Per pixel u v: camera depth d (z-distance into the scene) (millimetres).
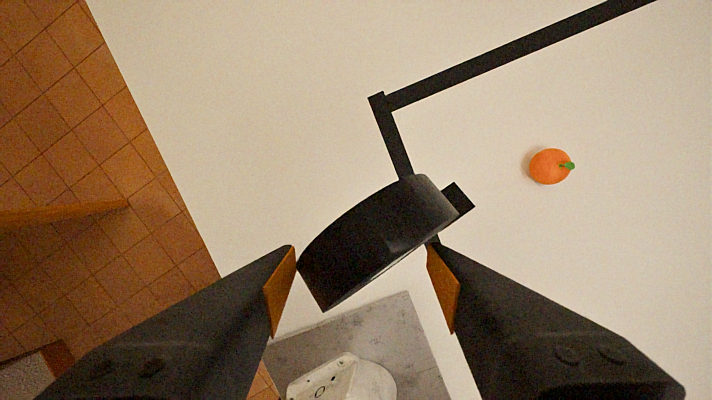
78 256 1307
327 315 523
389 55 454
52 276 1325
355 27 449
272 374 527
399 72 457
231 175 490
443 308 102
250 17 452
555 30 441
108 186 1254
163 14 455
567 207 480
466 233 492
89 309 1344
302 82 464
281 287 102
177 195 1250
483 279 87
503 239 492
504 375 60
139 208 1264
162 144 486
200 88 470
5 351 1391
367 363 509
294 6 447
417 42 450
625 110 455
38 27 1165
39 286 1335
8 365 1198
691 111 452
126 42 463
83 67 1182
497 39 446
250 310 77
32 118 1220
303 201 493
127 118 1208
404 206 102
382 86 461
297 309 523
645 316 504
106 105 1202
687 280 493
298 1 446
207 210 500
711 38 436
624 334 511
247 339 74
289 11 449
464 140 470
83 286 1328
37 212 917
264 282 90
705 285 493
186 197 498
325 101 467
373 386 470
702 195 471
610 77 449
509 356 59
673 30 436
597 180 472
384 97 463
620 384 50
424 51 451
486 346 69
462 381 534
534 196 479
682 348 511
